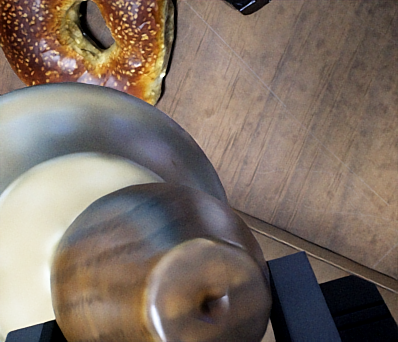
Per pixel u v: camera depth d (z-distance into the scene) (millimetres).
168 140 252
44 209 198
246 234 115
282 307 121
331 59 516
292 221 554
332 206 544
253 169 549
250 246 112
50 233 196
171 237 104
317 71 520
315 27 512
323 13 508
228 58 530
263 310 101
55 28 523
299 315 117
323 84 521
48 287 194
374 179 532
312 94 525
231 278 101
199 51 533
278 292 125
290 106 530
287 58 521
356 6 503
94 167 203
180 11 527
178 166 247
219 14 523
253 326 101
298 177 543
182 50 535
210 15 524
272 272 132
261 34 520
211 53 531
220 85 536
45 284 195
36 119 242
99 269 111
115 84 527
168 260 100
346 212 543
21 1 516
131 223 112
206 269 100
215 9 522
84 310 114
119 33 514
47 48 525
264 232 547
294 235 555
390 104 516
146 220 111
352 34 508
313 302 120
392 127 520
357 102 520
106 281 109
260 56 525
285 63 523
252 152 545
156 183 125
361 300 127
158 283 99
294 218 553
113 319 108
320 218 549
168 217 110
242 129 542
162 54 520
